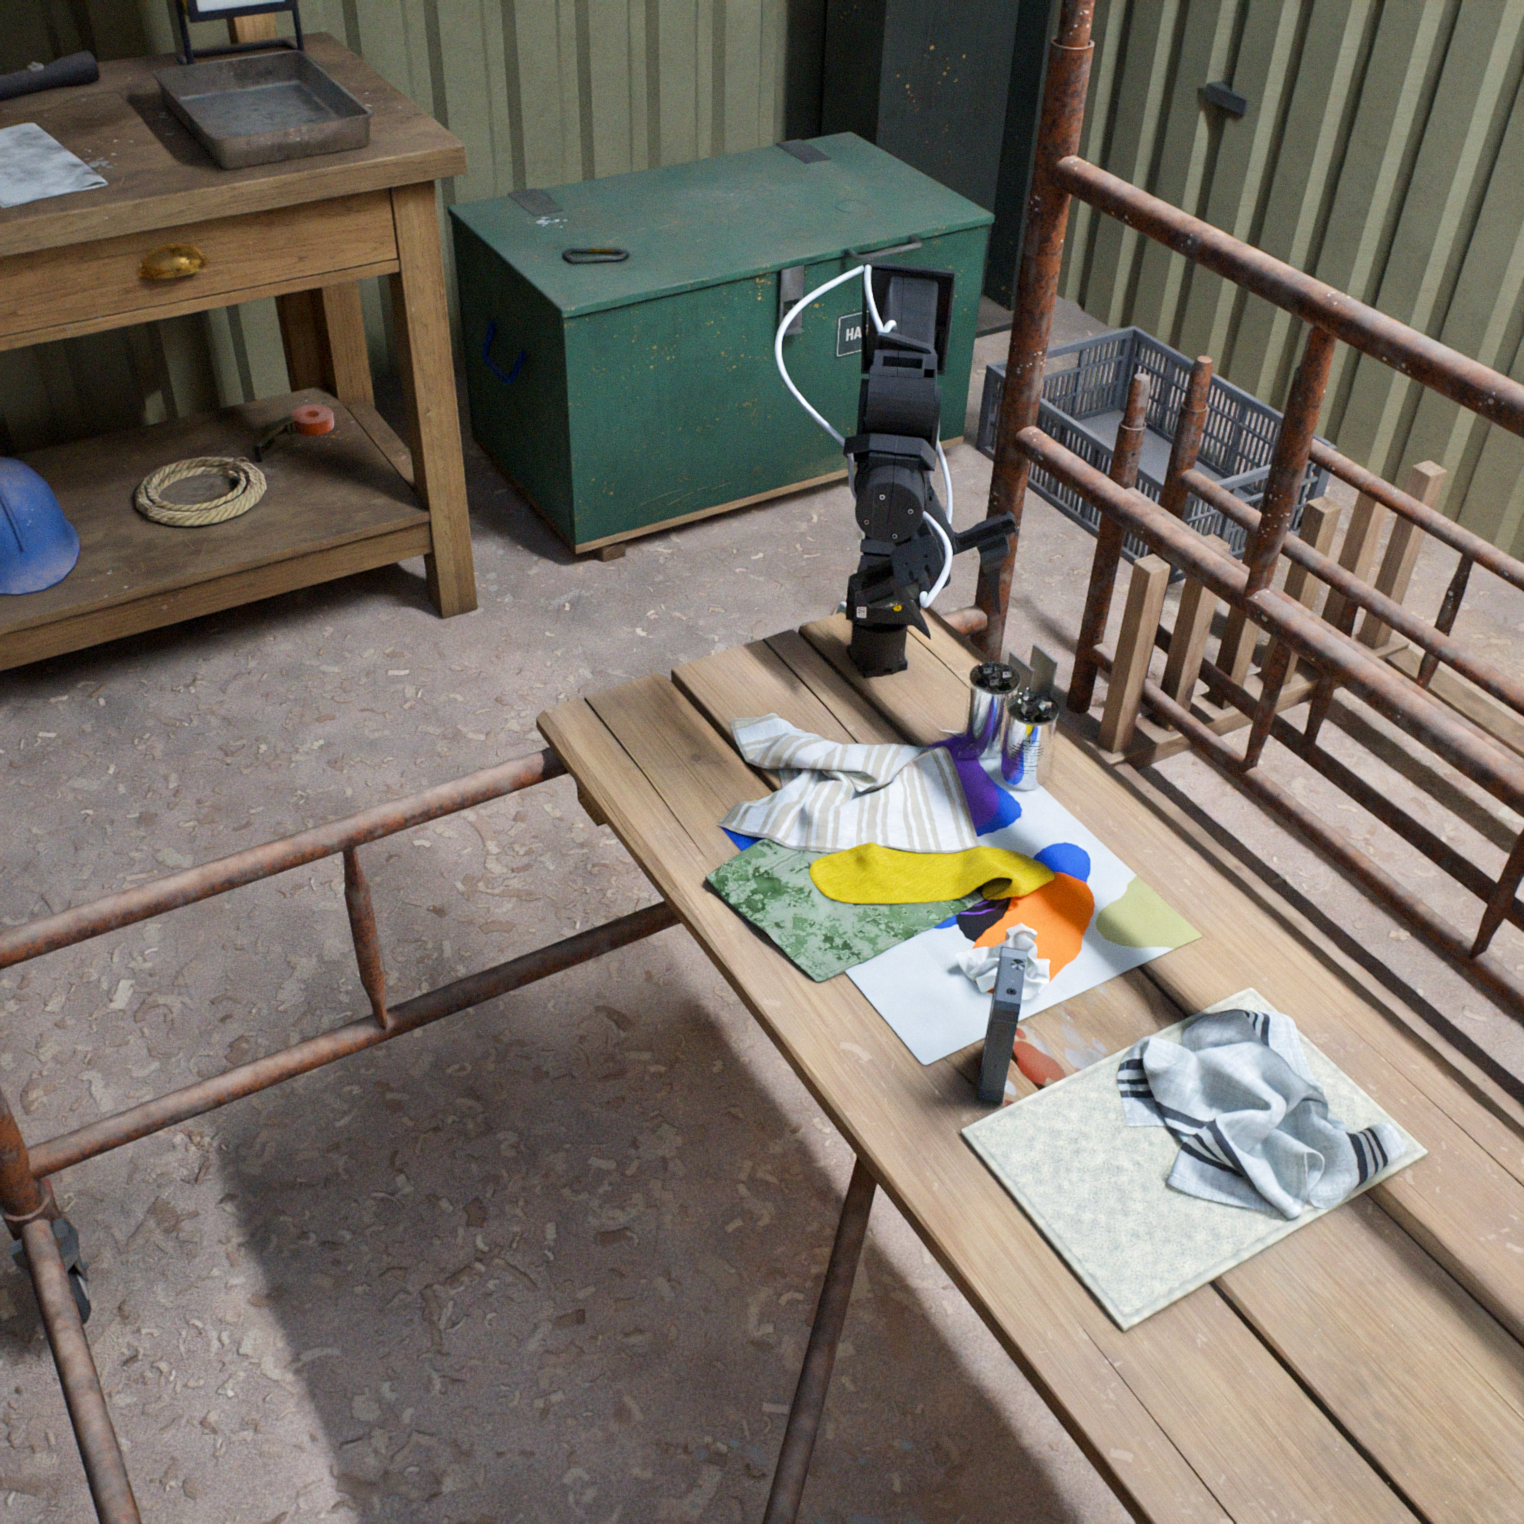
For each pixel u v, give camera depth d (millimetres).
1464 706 2805
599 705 1770
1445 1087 1397
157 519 2779
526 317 2922
